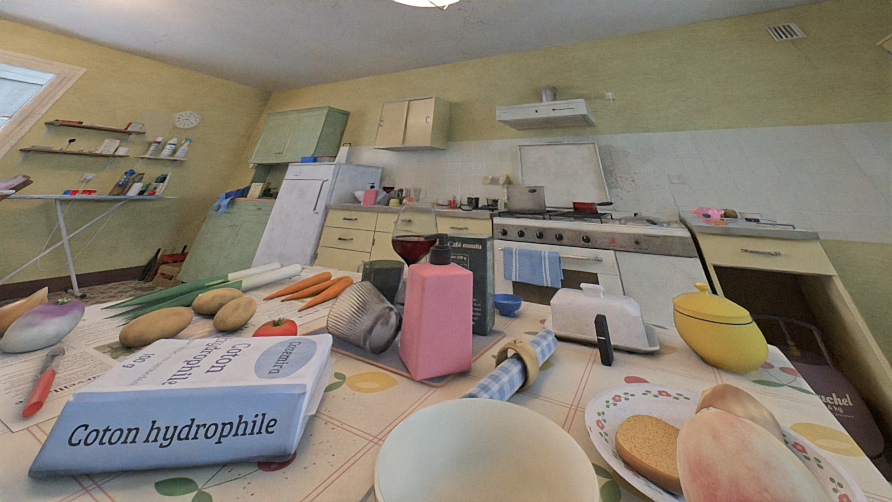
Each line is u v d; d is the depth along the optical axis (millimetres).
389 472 202
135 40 2972
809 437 307
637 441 269
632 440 270
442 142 2684
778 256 1194
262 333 421
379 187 2785
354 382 375
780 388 385
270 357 330
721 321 440
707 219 1463
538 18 2418
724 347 422
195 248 2757
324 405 334
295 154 3111
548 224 1571
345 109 3605
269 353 337
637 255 1368
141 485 241
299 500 232
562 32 2619
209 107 3775
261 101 4338
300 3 2302
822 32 2024
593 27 2528
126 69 3226
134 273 2879
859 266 1426
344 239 1993
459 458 230
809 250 1169
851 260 1446
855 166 1614
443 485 217
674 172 1927
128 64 3250
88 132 2879
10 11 2516
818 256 1152
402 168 2798
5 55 2597
